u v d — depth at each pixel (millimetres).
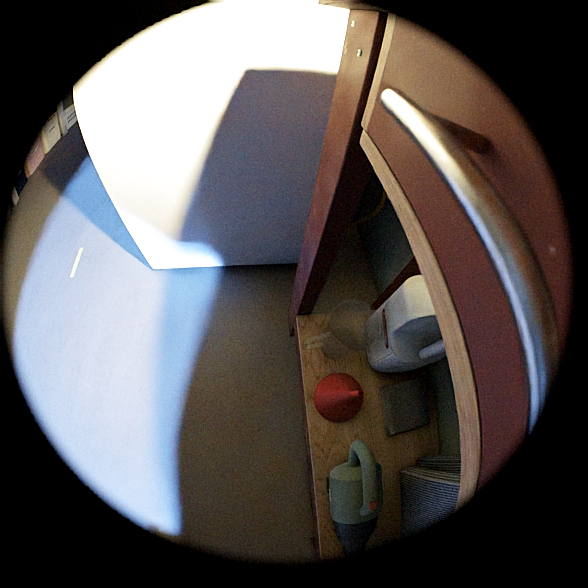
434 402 527
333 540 331
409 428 483
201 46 264
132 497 449
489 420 69
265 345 779
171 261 810
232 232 717
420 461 431
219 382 706
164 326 776
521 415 50
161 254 769
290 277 912
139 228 645
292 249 821
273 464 594
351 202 299
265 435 639
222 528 453
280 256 851
